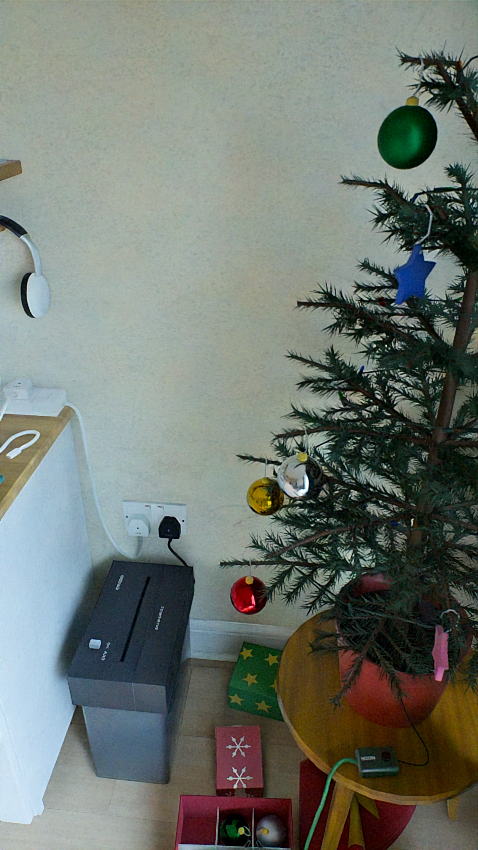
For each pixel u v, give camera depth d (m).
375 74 0.925
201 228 1.068
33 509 1.108
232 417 1.257
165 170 1.025
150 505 1.386
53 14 0.928
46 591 1.194
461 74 0.621
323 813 1.250
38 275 1.102
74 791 1.311
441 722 1.026
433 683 0.935
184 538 1.438
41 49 0.953
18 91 0.987
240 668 1.491
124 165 1.028
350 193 1.014
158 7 0.909
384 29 0.895
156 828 1.249
